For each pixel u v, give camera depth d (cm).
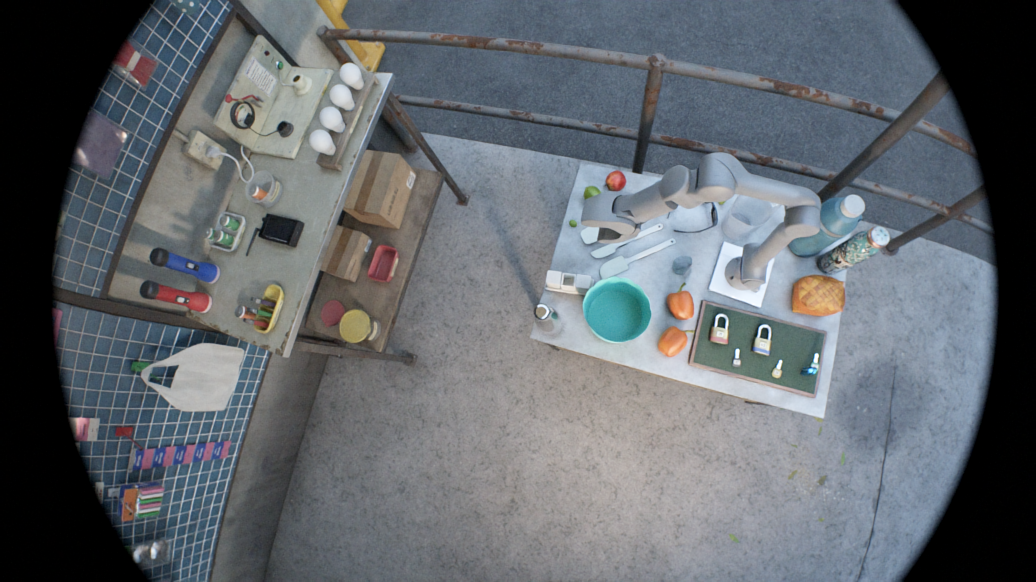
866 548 143.6
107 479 95.5
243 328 110.6
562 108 207.7
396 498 180.4
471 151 210.9
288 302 109.7
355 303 168.5
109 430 96.3
